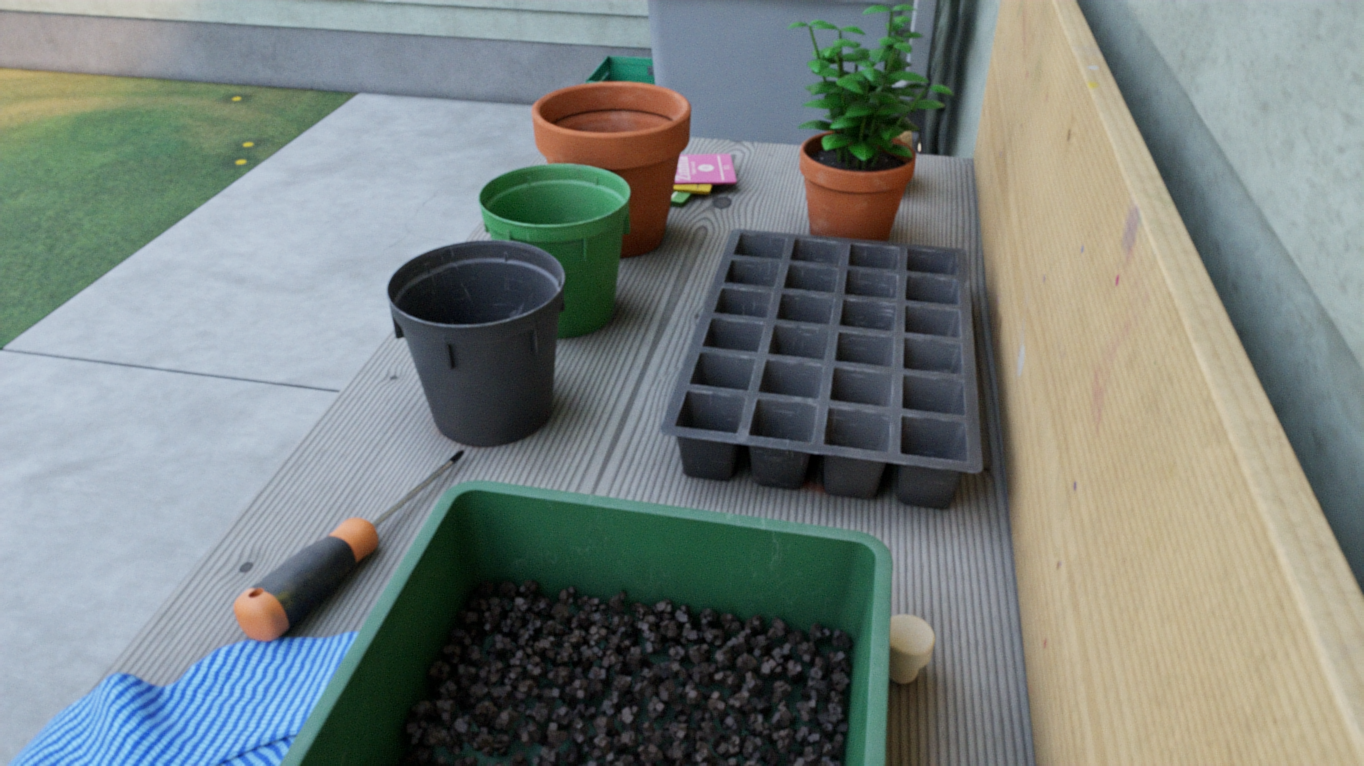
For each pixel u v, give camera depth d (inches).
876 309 33.54
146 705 21.77
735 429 29.49
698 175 45.63
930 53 131.27
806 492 28.46
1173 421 14.90
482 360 27.84
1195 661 12.96
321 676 22.68
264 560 26.23
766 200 44.72
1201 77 21.53
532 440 30.42
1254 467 12.11
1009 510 27.84
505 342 27.68
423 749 20.97
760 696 22.24
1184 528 13.92
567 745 21.46
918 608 24.87
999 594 25.25
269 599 23.40
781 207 44.11
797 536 22.05
